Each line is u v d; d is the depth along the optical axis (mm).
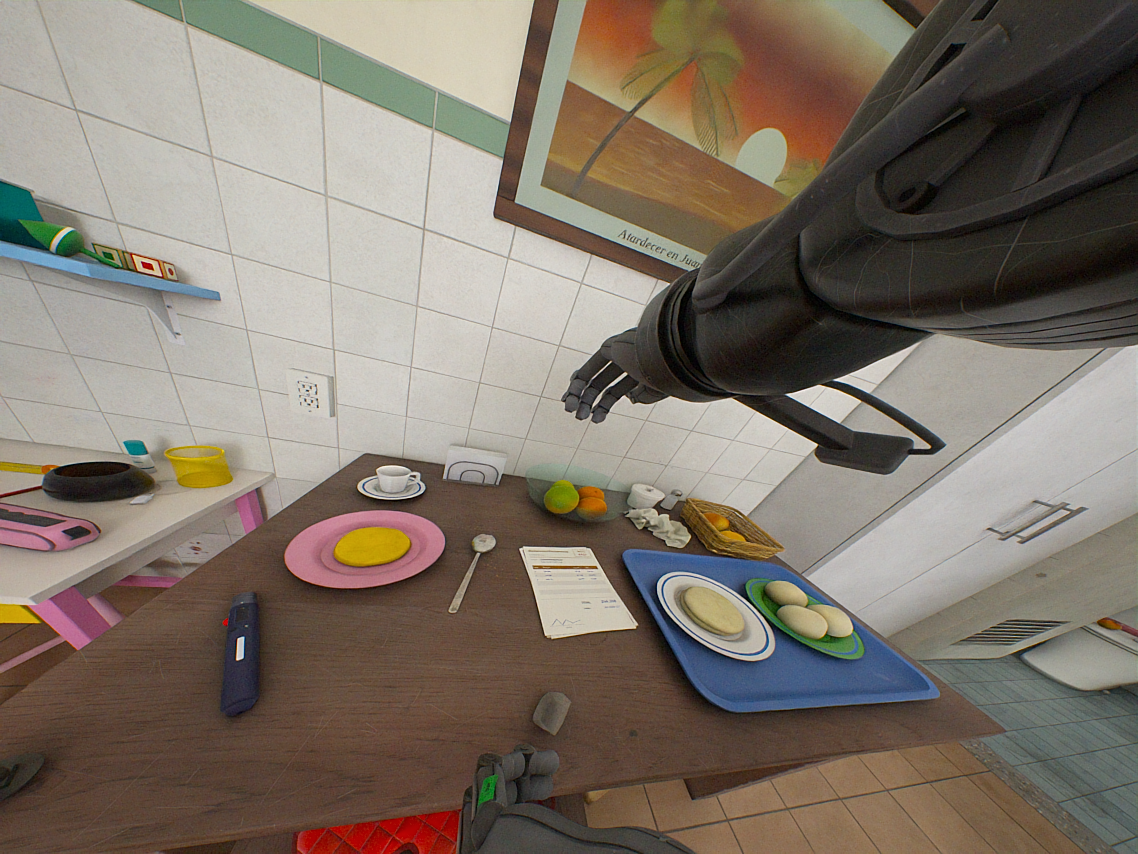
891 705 409
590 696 321
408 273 550
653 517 714
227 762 215
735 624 451
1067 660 1562
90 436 657
